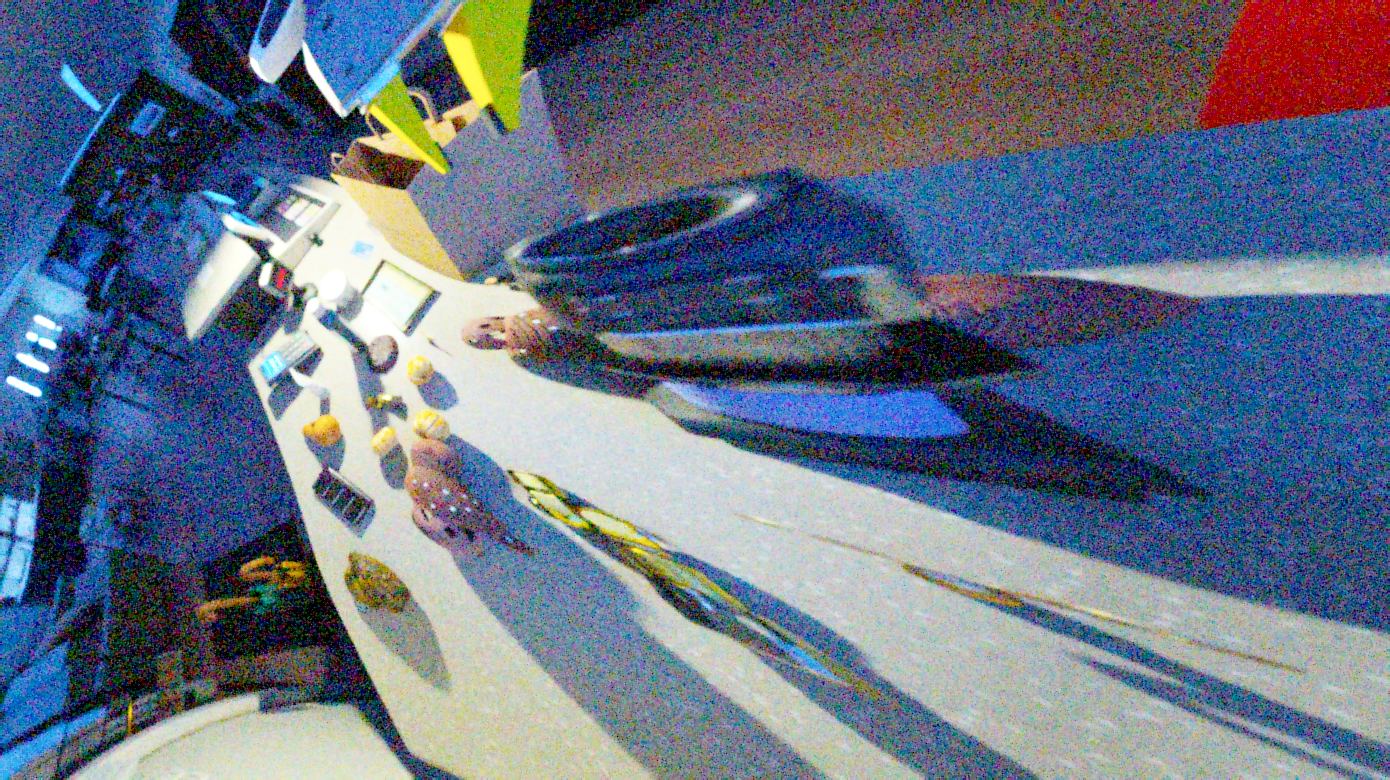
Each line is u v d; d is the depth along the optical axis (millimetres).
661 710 294
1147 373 279
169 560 2216
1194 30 805
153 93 5501
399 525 400
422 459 368
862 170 845
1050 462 258
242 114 4274
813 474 291
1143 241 296
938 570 262
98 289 9903
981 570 271
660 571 288
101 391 3619
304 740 475
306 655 1091
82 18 2285
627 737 299
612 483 314
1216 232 292
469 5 210
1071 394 281
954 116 841
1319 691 252
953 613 271
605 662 303
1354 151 293
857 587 278
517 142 334
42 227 6789
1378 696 250
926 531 277
